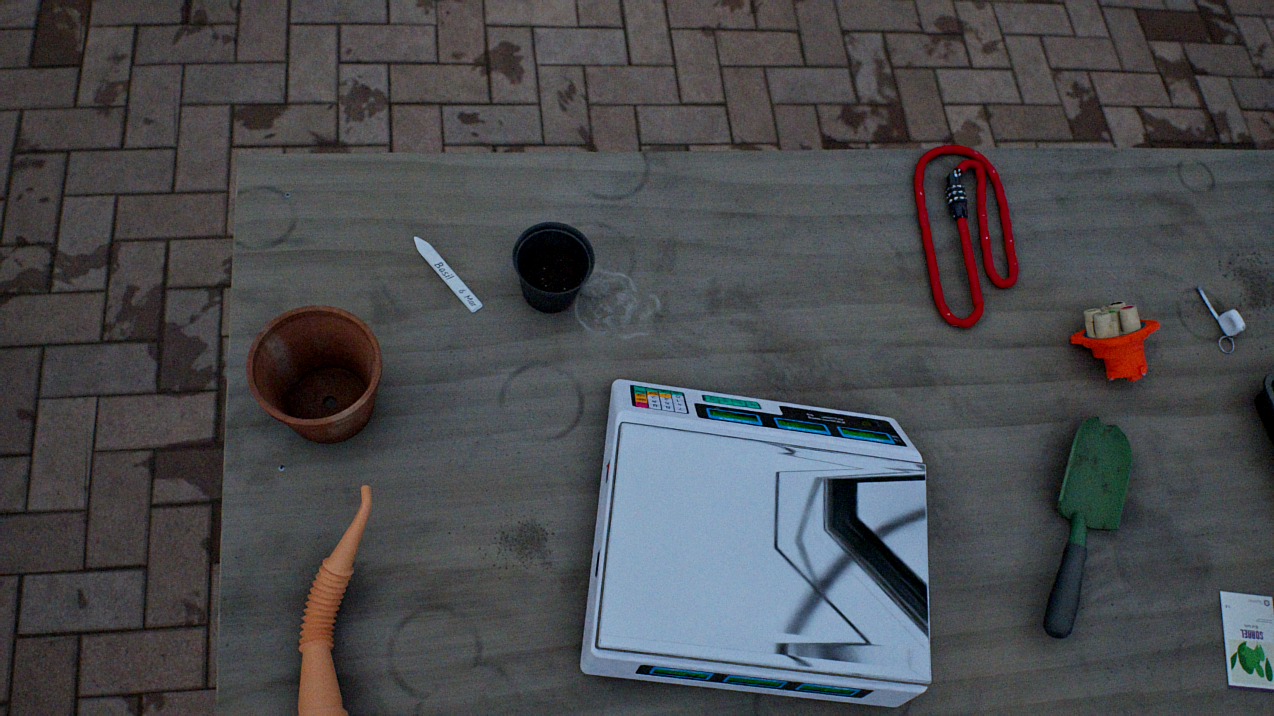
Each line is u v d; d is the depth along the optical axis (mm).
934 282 1286
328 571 988
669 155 1312
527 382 1157
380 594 1041
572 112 2282
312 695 942
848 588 1014
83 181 2028
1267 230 1427
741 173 1319
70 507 1780
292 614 1020
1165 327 1330
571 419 1148
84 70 2128
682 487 1027
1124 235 1379
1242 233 1417
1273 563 1219
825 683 996
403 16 2312
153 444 1847
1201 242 1397
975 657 1114
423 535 1071
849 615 1003
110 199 2021
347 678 1004
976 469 1205
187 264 1994
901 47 2516
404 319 1164
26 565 1728
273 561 1037
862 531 1040
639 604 974
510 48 2324
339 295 1162
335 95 2201
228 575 1024
